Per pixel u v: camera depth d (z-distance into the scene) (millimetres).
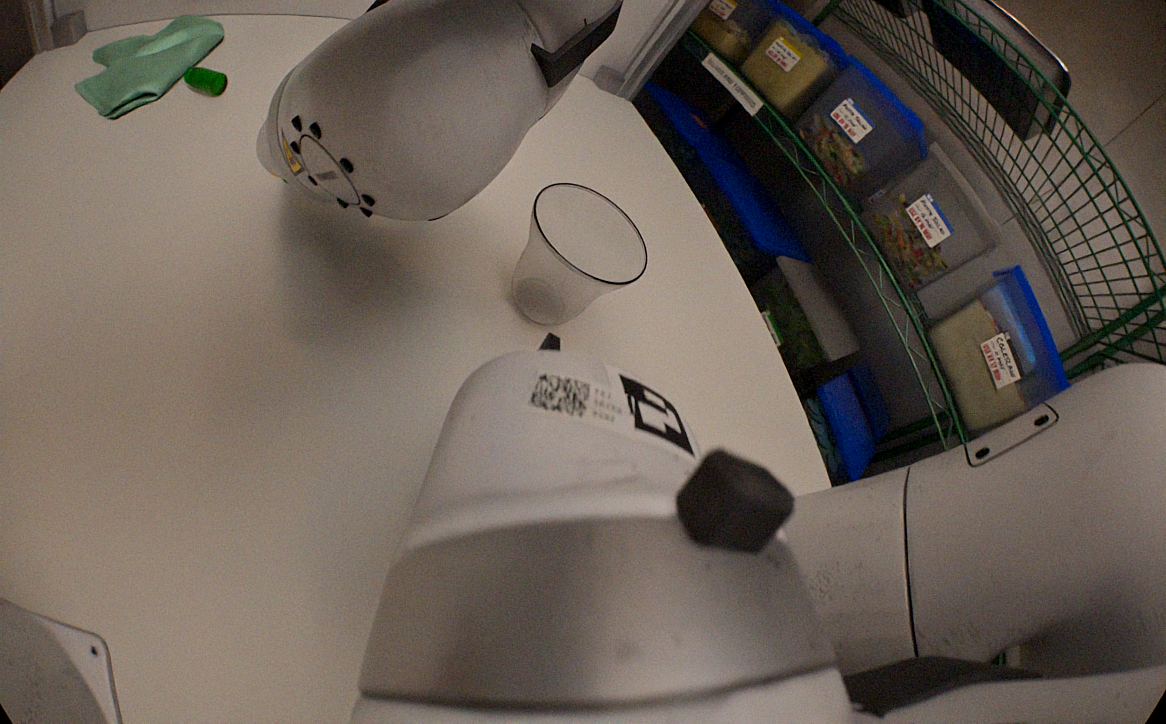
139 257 124
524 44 97
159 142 147
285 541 127
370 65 66
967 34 265
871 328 853
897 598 65
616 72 551
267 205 188
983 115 472
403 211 104
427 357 209
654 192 452
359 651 120
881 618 66
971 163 538
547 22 100
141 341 115
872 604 70
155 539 88
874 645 65
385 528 156
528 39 99
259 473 133
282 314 171
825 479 373
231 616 95
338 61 65
